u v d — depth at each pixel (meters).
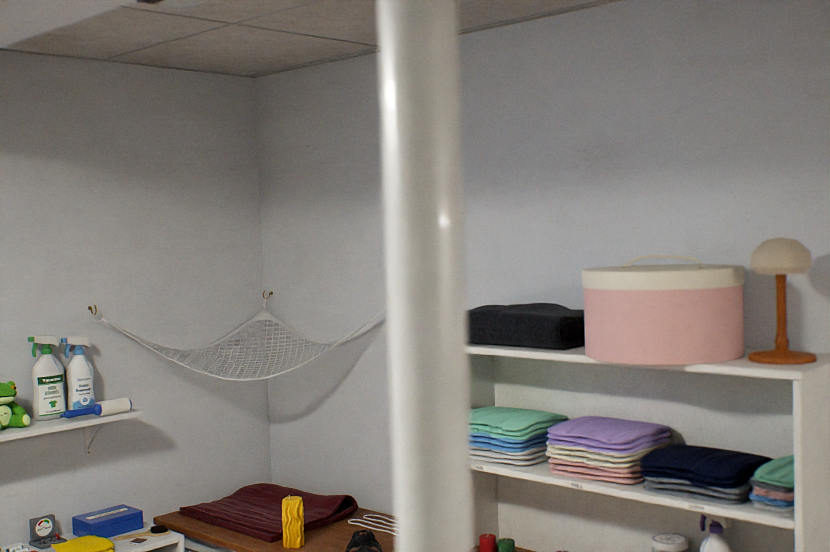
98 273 3.380
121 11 2.660
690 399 2.628
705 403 2.599
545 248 2.950
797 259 2.216
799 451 2.136
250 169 3.840
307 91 3.644
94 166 3.365
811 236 2.405
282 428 3.864
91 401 3.272
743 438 2.532
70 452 3.313
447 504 1.116
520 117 2.984
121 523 3.262
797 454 2.139
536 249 2.973
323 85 3.582
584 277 2.447
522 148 2.986
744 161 2.510
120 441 3.447
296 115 3.695
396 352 1.124
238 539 3.230
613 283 2.333
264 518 3.367
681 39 2.609
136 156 3.481
